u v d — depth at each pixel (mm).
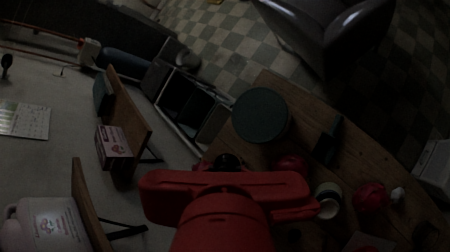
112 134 548
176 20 2419
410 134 743
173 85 1312
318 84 1234
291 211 144
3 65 302
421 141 666
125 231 381
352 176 367
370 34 576
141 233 413
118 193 495
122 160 506
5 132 247
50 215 171
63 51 1151
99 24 1185
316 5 800
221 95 1510
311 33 624
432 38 497
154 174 198
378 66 931
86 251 174
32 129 379
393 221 255
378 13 437
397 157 799
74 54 1279
